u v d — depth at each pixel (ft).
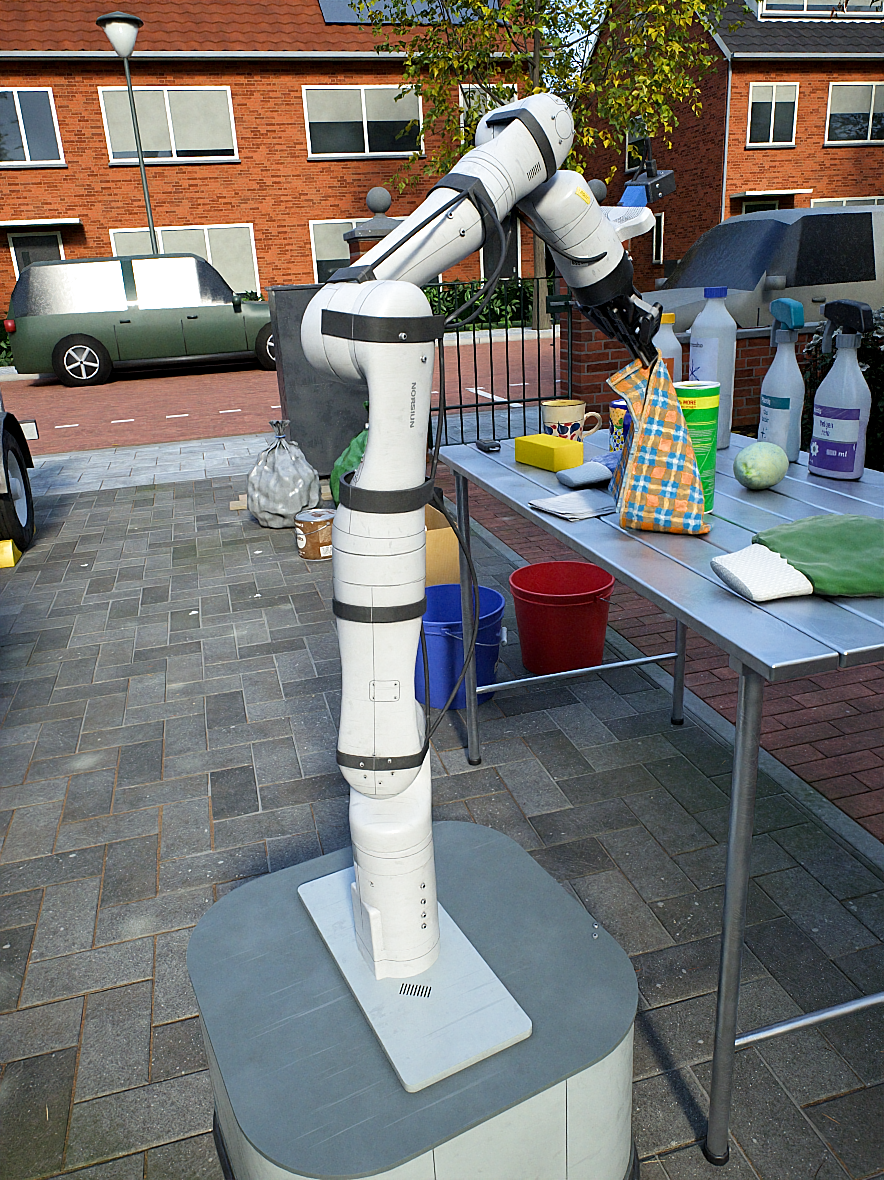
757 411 18.920
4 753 7.121
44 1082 4.120
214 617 9.785
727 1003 3.282
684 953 4.661
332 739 7.036
